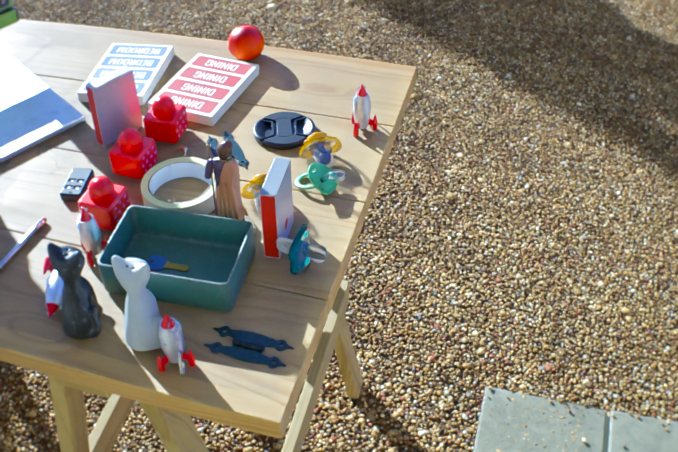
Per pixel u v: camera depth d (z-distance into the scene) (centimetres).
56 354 79.5
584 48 275.8
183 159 99.6
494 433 159.4
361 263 196.8
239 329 82.1
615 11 299.2
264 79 117.9
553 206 212.3
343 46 276.3
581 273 194.0
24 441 158.4
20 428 160.8
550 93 253.9
